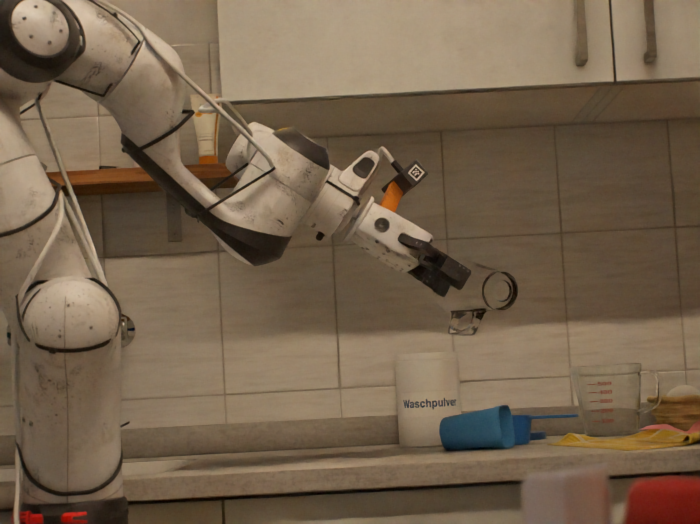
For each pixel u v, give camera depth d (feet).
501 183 8.286
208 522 6.172
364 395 8.181
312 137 8.266
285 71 7.173
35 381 5.121
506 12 7.202
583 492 2.100
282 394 8.180
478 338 8.210
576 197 8.281
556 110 7.826
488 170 8.293
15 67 5.248
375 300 8.227
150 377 8.186
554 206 8.276
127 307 8.220
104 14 5.657
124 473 7.640
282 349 8.202
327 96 7.167
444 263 6.385
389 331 8.212
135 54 5.671
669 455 6.137
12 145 5.258
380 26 7.194
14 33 5.208
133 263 8.242
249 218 6.017
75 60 5.461
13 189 5.213
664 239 8.261
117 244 8.251
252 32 7.190
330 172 6.382
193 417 8.168
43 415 5.159
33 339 4.999
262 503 6.180
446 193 8.281
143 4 8.371
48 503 5.162
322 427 8.119
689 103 7.828
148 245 8.251
